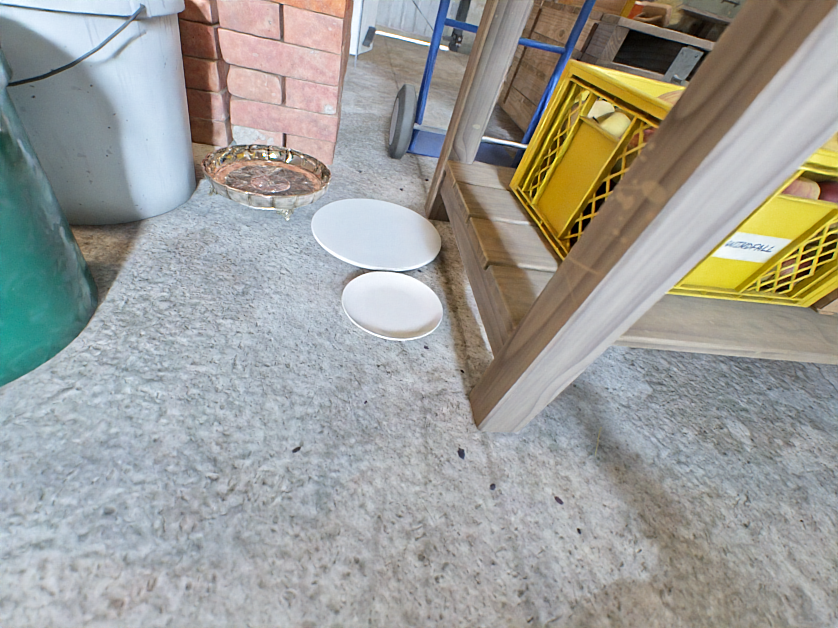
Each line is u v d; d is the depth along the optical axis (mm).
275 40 753
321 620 304
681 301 513
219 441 392
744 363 682
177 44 557
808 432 581
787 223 437
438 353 548
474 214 585
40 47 420
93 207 580
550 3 1476
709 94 208
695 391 599
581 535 396
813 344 499
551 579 359
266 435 407
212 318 511
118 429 381
